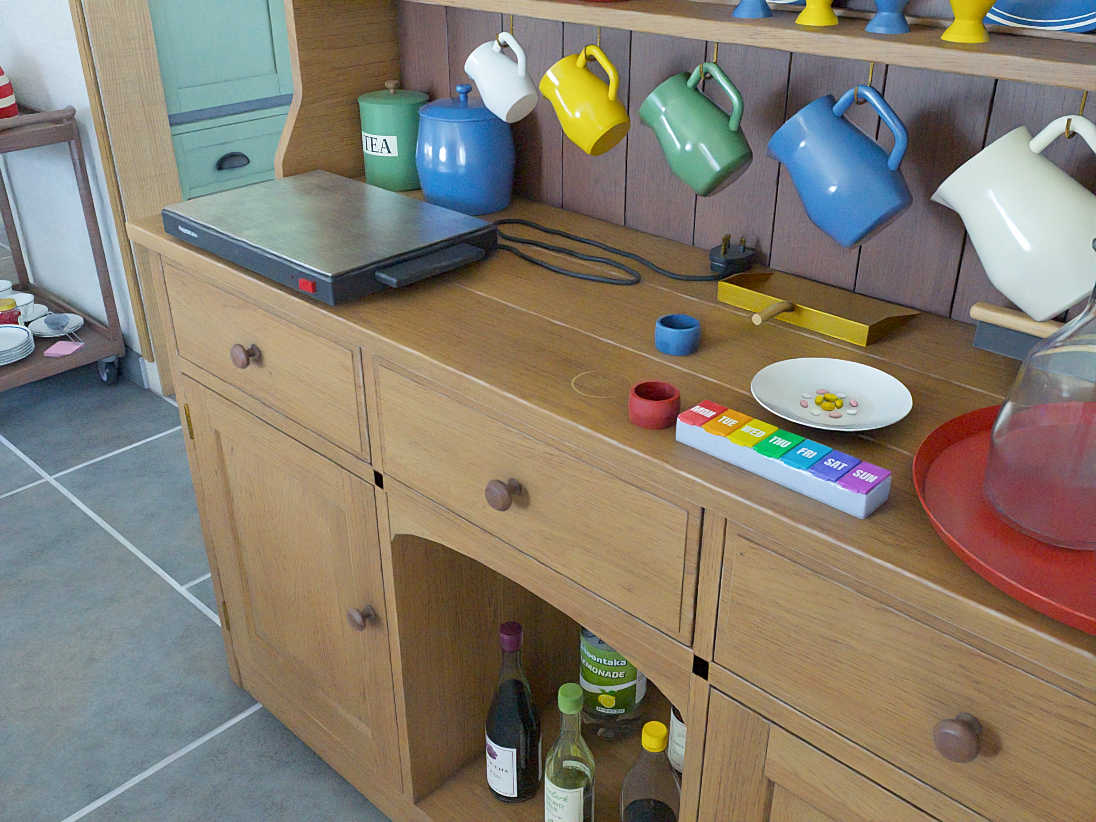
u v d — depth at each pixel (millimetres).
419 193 1581
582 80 1173
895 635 790
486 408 1053
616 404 975
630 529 961
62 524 2315
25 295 3016
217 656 1933
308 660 1602
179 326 1490
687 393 995
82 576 2148
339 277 1158
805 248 1248
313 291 1173
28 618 2030
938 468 865
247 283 1277
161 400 2838
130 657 1931
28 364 2749
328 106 1575
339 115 1595
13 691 1854
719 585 913
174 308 1480
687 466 877
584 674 1588
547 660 1654
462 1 1258
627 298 1207
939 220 1121
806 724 896
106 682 1873
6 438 2657
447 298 1208
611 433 927
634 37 1314
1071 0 926
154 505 2382
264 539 1557
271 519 1515
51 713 1806
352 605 1442
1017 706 737
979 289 1117
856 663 827
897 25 951
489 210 1479
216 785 1666
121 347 2848
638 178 1389
